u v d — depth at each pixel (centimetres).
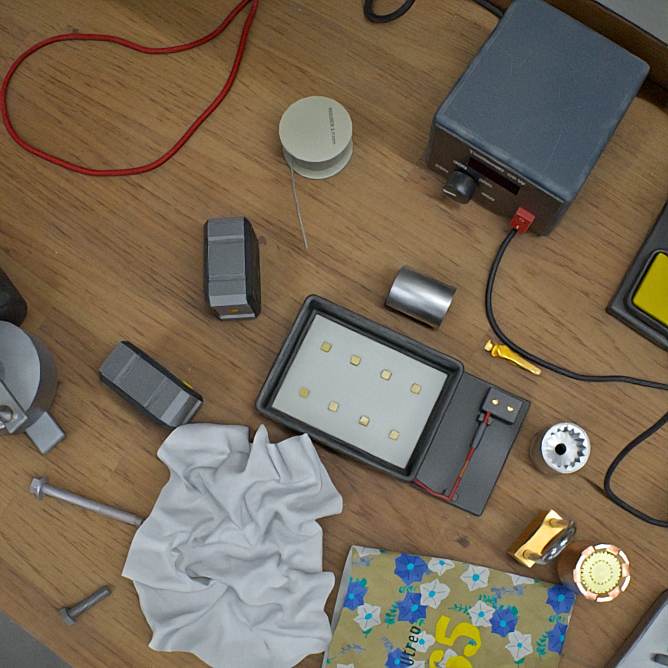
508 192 57.6
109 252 62.7
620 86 55.0
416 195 63.1
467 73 55.3
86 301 62.0
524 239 62.3
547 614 56.2
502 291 61.6
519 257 62.0
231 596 57.6
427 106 64.5
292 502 55.8
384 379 59.6
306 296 61.8
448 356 57.3
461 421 59.1
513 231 61.1
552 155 54.0
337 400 59.4
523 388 60.2
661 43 60.0
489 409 58.0
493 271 61.0
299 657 55.9
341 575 58.0
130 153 64.2
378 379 59.6
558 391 60.1
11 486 59.5
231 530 56.7
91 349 61.3
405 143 63.9
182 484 57.3
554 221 57.9
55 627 57.5
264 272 62.2
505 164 54.5
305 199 63.2
